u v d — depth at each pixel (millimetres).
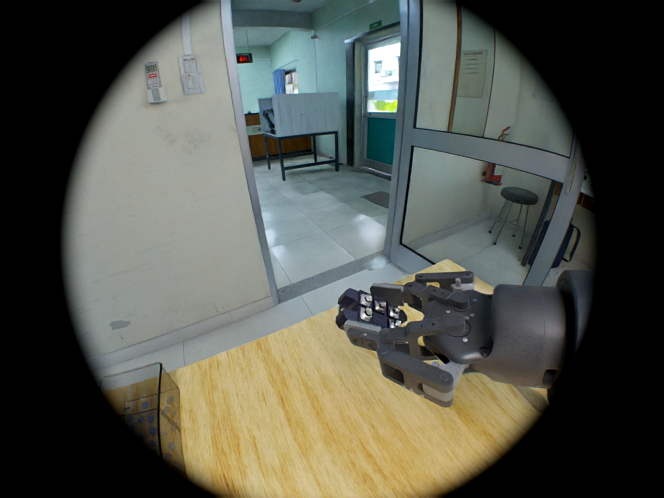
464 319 173
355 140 4522
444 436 326
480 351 155
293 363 453
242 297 1444
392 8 2798
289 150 6010
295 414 371
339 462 309
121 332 1144
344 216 2781
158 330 1254
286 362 455
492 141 1020
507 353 140
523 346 134
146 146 884
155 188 969
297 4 3875
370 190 3528
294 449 325
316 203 3167
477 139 1080
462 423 339
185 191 1038
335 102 3899
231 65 904
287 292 1707
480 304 191
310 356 465
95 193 848
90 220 875
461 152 1177
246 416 367
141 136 859
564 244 1651
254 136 5454
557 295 138
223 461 306
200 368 442
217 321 1417
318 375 430
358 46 3726
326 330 517
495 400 362
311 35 4724
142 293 1126
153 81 777
